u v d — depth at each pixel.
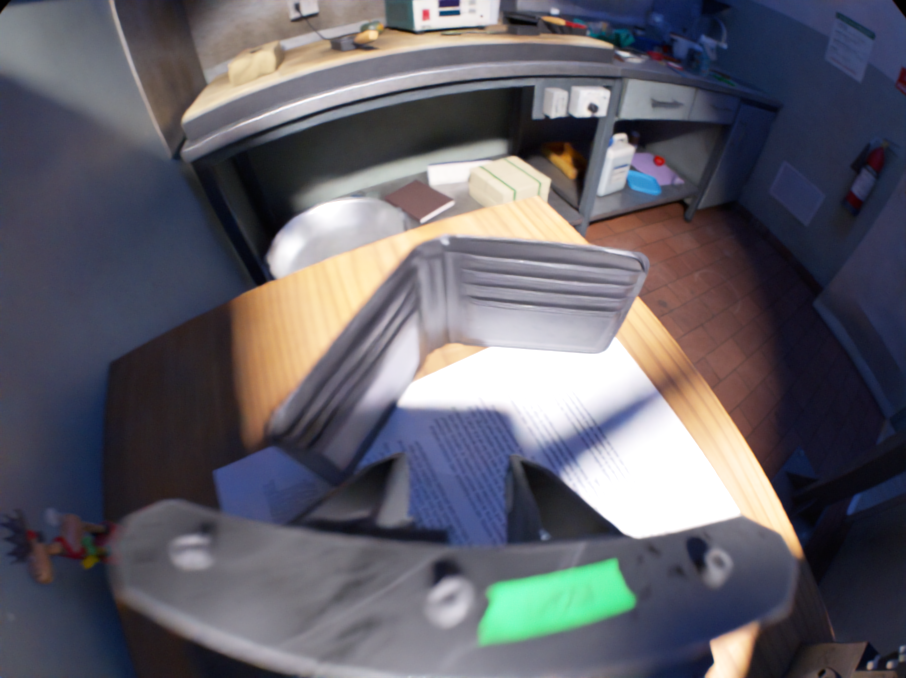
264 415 0.222
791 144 1.203
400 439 0.212
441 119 1.393
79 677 0.062
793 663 0.092
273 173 1.260
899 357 0.811
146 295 0.379
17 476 0.103
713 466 0.190
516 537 0.087
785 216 1.474
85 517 0.159
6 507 0.082
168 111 0.506
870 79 0.476
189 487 0.192
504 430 0.213
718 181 1.485
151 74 0.407
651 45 1.029
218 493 0.191
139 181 0.391
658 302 1.390
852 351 1.141
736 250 1.603
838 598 0.444
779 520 0.160
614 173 1.315
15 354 0.130
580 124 1.671
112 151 0.305
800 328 1.295
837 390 1.081
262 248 1.282
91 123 0.242
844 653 0.057
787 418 1.048
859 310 1.044
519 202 0.340
